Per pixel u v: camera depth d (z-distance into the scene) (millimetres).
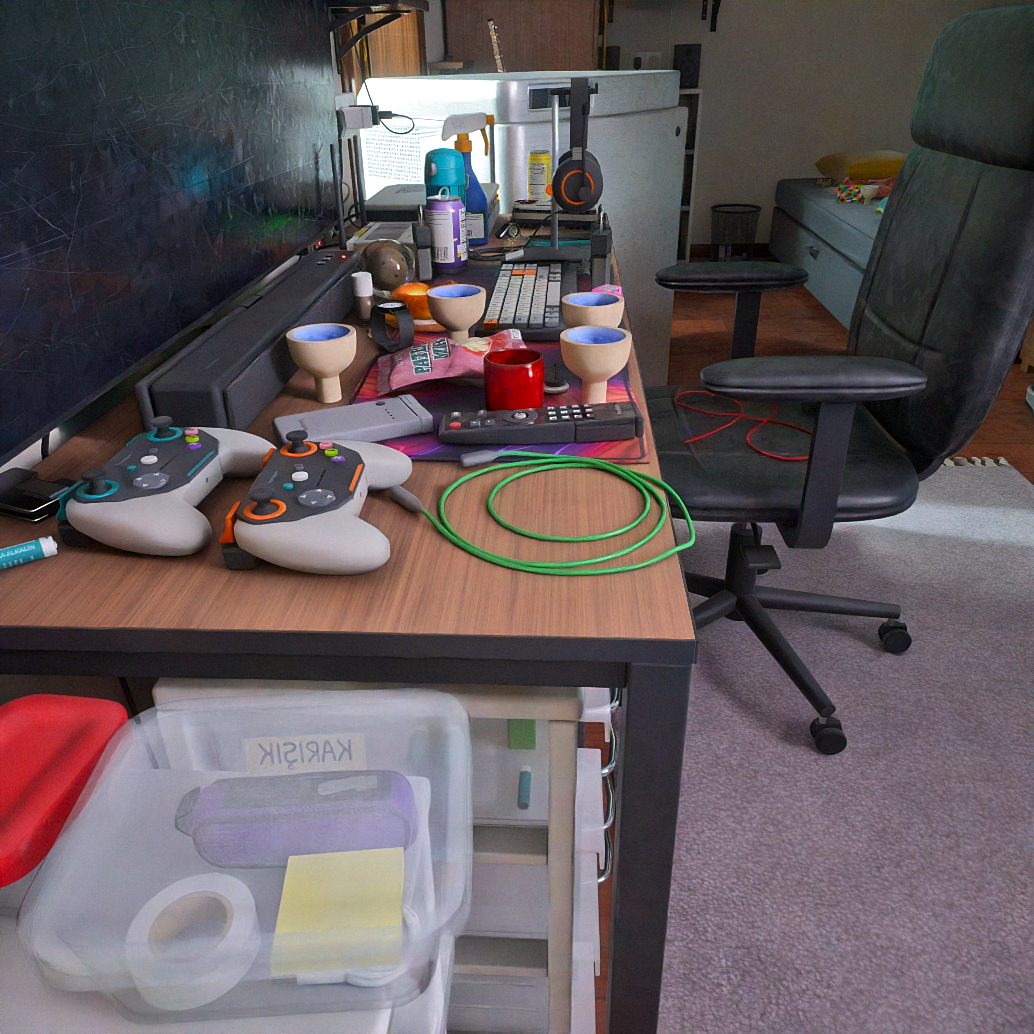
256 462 728
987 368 1145
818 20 4279
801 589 1840
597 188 1390
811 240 3912
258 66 1125
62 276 705
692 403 1530
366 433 789
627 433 783
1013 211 1089
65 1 699
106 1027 417
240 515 594
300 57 1297
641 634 533
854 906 1164
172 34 883
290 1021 416
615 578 590
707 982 1073
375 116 1756
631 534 644
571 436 782
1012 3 4023
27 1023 420
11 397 646
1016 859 1228
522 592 577
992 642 1667
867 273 1491
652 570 598
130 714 989
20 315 653
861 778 1364
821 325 3603
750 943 1118
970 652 1641
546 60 3280
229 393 774
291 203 1279
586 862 1239
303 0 1302
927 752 1412
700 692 1550
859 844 1252
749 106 4473
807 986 1067
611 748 1063
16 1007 427
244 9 1072
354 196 1969
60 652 574
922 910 1158
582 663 552
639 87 2276
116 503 616
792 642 1676
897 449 1380
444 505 691
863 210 3523
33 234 666
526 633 536
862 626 1719
